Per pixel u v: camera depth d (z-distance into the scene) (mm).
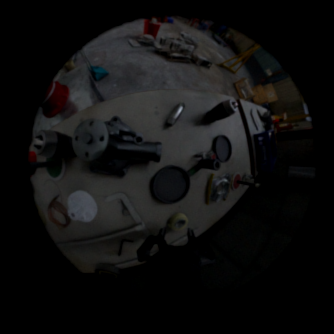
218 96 291
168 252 95
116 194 168
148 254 96
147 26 479
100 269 104
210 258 83
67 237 98
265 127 573
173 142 222
